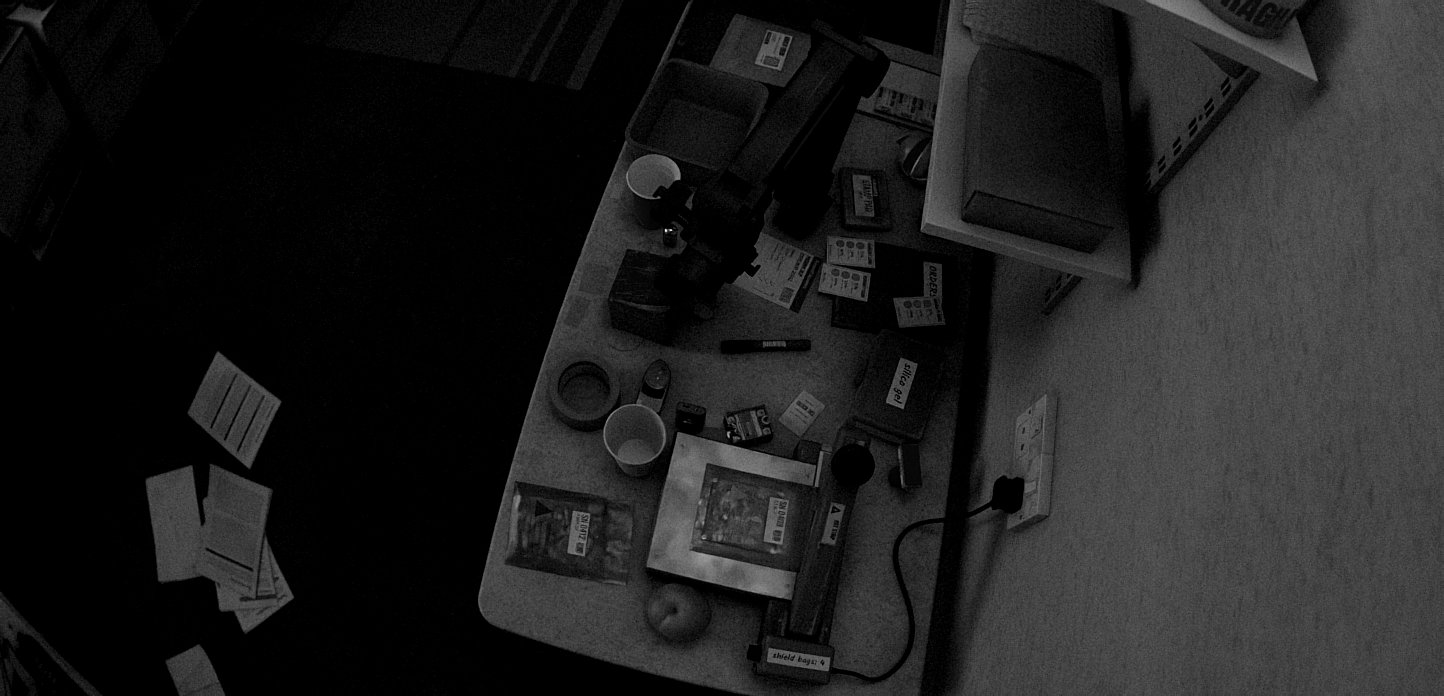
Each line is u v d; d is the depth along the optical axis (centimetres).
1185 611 55.7
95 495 121.4
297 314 169.7
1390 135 45.0
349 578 145.0
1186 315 69.7
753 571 97.8
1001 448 108.8
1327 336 48.7
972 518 112.0
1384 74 46.2
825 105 91.1
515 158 208.2
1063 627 74.9
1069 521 81.7
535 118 215.8
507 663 148.2
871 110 146.1
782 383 117.7
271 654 127.5
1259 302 58.4
